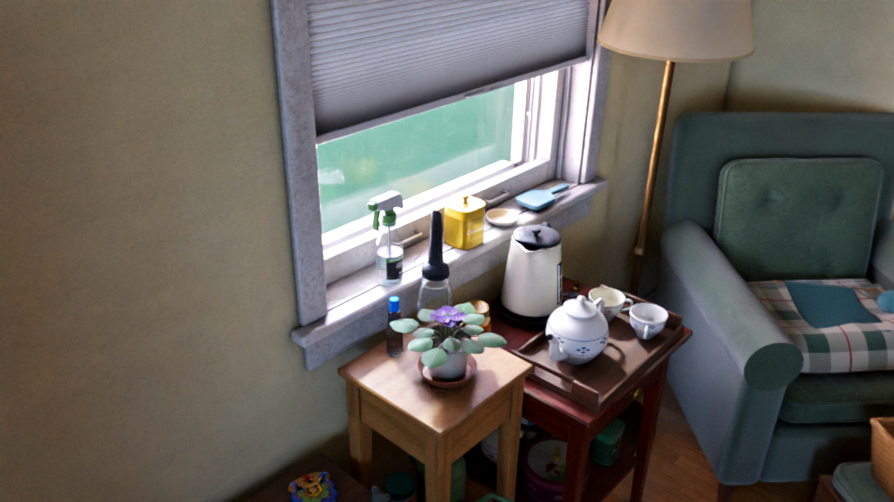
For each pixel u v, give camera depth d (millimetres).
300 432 1605
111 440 1247
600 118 2096
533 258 1756
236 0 1150
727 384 1934
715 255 2151
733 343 1860
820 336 1976
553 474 1843
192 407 1355
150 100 1099
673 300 2324
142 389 1260
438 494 1439
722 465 1978
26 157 996
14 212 1008
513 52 1750
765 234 2279
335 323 1502
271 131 1282
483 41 1667
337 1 1327
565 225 2156
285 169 1328
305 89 1284
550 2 1801
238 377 1416
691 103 2579
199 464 1415
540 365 1616
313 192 1378
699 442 2127
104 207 1101
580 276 2378
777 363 1796
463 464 1674
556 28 1859
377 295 1593
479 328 1461
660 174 2583
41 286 1070
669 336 1763
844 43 2471
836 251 2309
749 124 2286
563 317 1661
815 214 2270
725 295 1977
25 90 967
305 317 1472
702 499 2139
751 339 1810
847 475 1730
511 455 1625
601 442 1943
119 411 1240
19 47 945
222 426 1427
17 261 1032
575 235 2258
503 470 1652
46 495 1190
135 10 1039
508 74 1766
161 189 1162
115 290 1160
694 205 2346
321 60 1340
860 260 2326
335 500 1487
